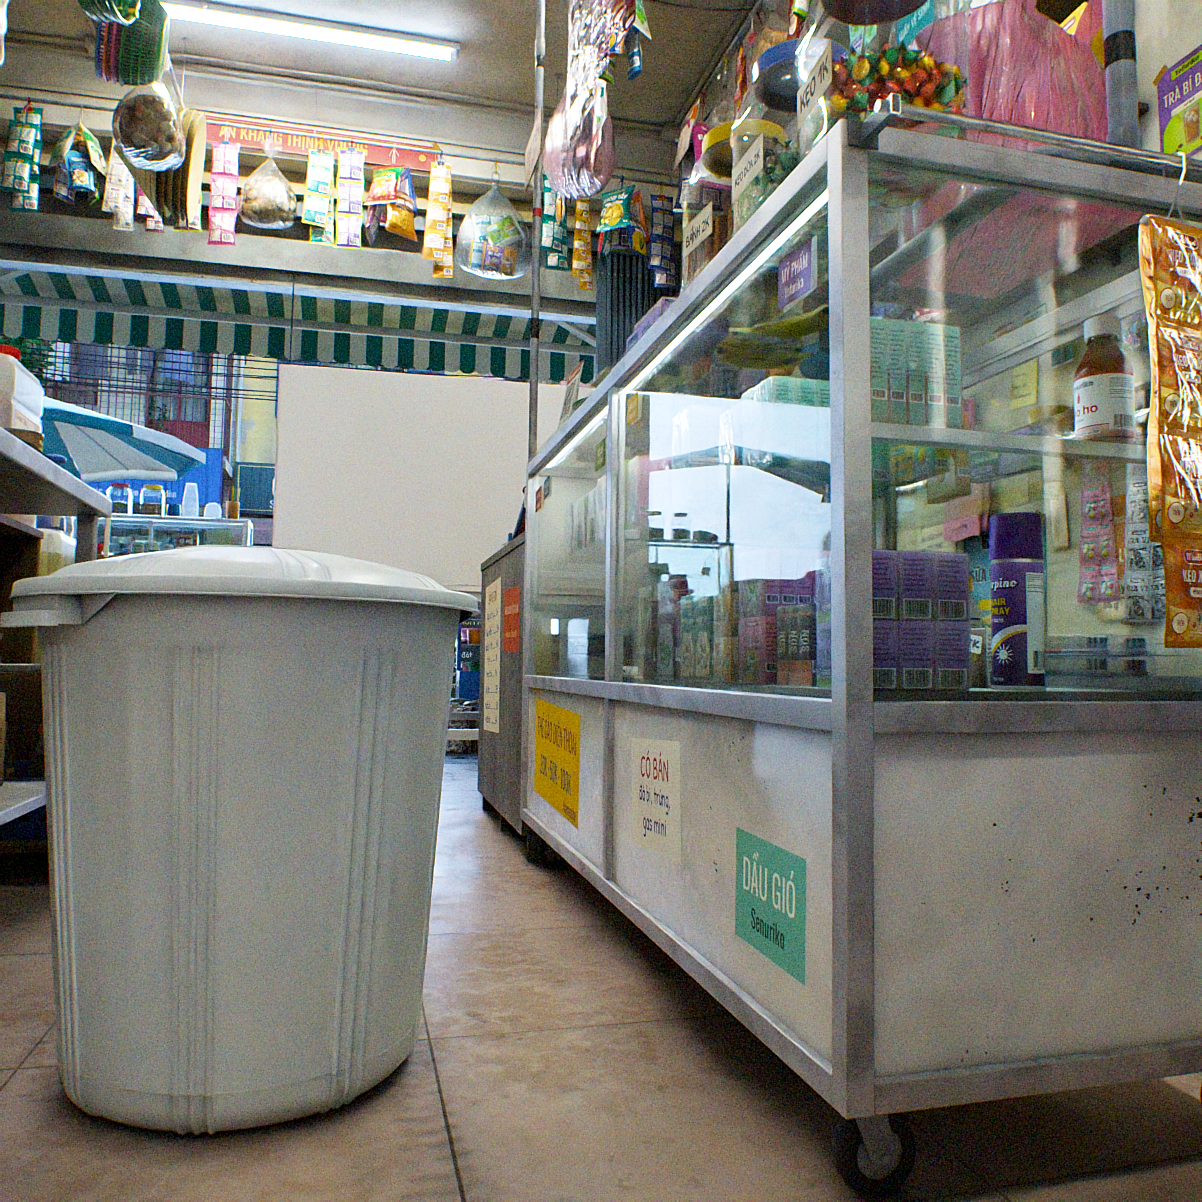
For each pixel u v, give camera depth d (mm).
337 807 933
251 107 4148
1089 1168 860
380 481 3333
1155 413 809
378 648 959
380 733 967
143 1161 853
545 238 4313
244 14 3656
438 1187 822
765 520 1511
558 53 3928
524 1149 891
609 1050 1125
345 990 945
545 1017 1229
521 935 1600
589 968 1431
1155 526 803
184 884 882
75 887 915
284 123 4210
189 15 3613
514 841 2445
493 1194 813
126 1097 889
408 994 1035
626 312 4729
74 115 3995
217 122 4025
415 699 1010
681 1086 1030
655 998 1304
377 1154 876
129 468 7783
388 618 964
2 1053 1079
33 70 3919
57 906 937
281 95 4143
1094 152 812
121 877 889
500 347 6310
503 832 2573
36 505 1728
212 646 883
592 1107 978
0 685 2597
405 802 1004
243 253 4393
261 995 898
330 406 3310
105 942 895
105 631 890
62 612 886
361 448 3325
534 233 2299
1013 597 881
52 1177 822
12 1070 1035
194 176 3854
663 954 1504
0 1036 1128
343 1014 944
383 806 974
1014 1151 892
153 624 879
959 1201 807
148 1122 889
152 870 883
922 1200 808
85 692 904
